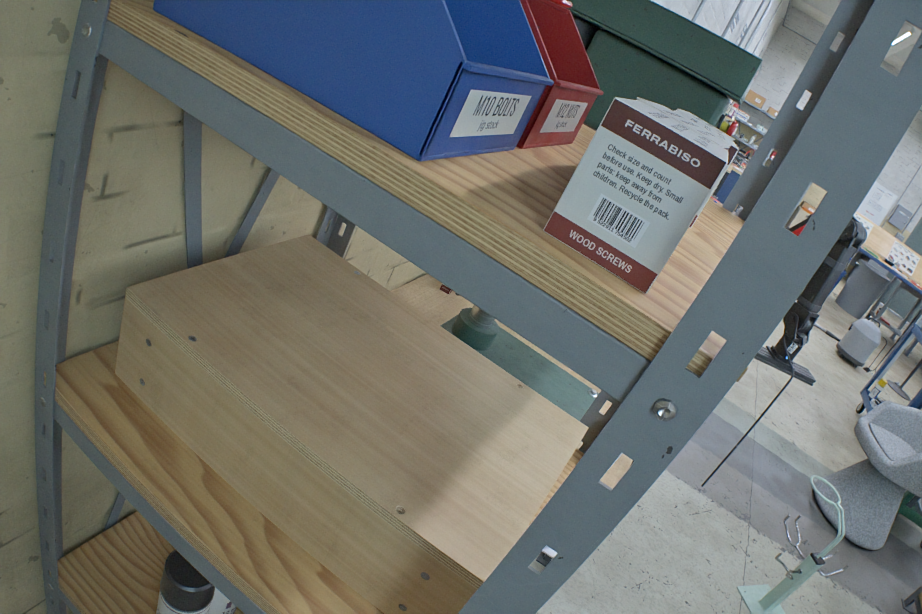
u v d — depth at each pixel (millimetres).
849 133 213
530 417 654
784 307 242
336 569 514
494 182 344
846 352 5412
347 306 684
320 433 504
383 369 616
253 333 573
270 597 470
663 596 1907
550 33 541
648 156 277
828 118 215
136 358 564
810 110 609
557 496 313
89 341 605
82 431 532
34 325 522
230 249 734
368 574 497
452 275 309
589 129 708
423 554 462
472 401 635
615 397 288
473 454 565
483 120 354
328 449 493
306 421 508
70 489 701
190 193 618
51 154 443
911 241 9688
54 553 665
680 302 310
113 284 595
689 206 275
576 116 520
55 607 738
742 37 4346
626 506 297
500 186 343
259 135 340
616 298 277
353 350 621
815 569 1903
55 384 540
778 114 626
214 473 551
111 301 605
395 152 315
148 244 611
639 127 275
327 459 483
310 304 655
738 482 2733
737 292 249
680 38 840
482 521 497
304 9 323
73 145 420
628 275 296
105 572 752
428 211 307
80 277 547
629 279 297
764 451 3117
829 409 4131
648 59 891
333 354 601
